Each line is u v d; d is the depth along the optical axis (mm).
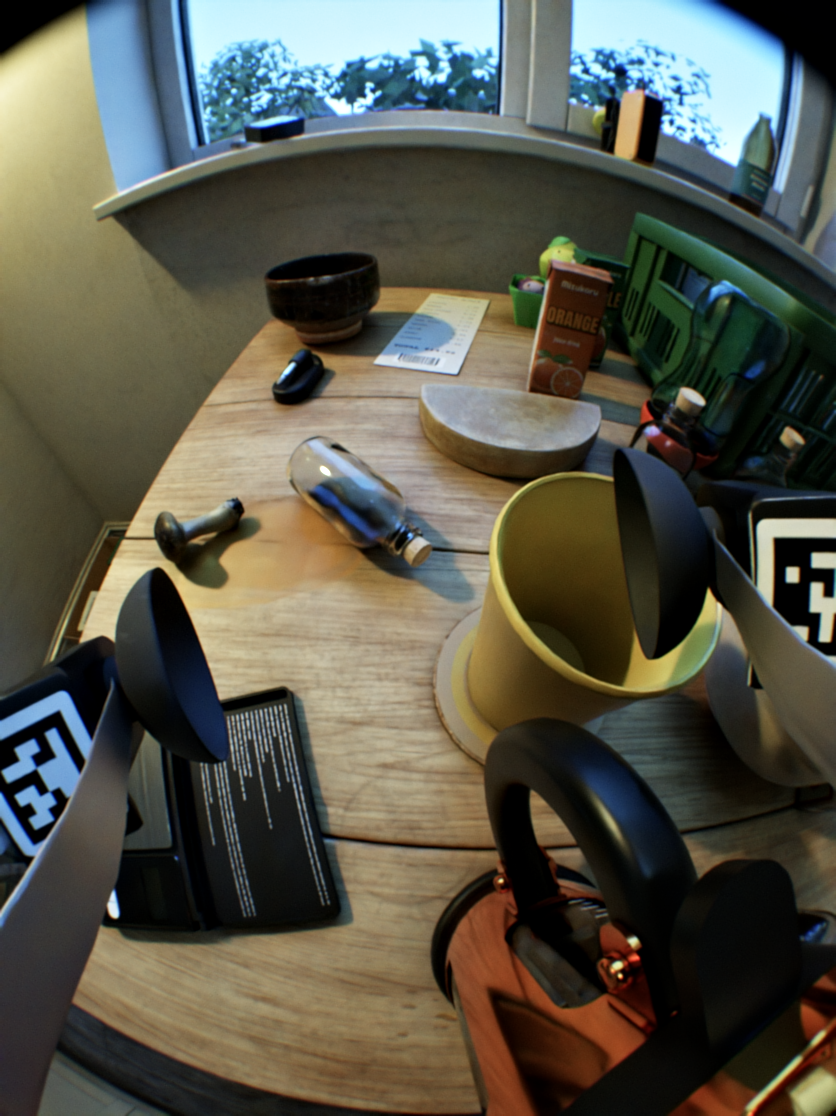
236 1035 100
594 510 121
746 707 119
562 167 278
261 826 155
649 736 170
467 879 144
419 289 449
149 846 136
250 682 190
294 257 434
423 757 172
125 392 637
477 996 66
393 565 222
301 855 149
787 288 247
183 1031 96
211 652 198
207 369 609
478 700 163
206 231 378
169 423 720
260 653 198
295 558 225
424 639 200
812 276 250
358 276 291
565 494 116
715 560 53
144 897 125
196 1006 106
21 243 282
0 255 280
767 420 196
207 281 455
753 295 150
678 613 51
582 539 134
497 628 107
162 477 268
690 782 156
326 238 409
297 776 166
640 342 332
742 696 122
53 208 254
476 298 431
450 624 204
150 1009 100
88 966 106
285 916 134
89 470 839
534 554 141
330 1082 89
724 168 228
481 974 74
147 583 58
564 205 328
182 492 258
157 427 728
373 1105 81
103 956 112
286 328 391
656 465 53
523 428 239
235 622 207
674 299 252
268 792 163
